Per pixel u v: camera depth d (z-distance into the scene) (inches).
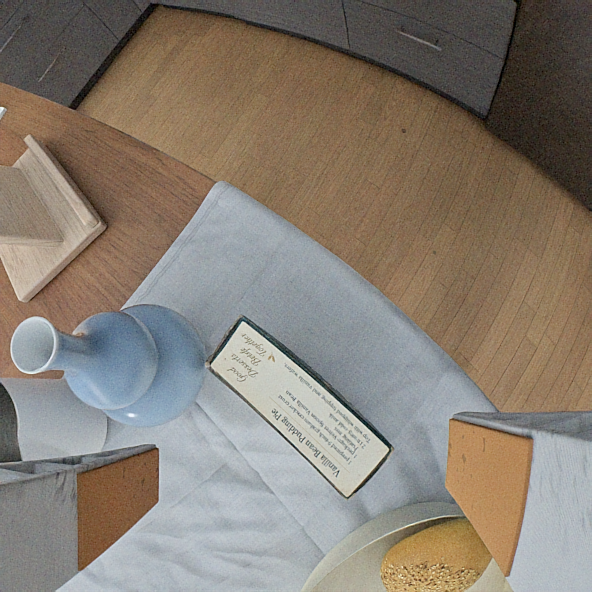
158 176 13.01
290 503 7.26
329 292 8.01
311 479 7.09
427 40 19.84
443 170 26.32
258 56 49.47
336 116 38.96
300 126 43.31
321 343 7.95
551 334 12.32
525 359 15.14
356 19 27.74
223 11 50.88
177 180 12.41
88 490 2.59
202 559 8.35
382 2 21.55
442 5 14.07
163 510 9.76
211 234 11.09
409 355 5.96
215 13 56.15
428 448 4.96
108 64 74.59
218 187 11.09
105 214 14.36
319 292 8.24
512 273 17.97
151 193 13.08
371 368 6.75
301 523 6.82
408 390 5.81
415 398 5.60
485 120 20.23
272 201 45.55
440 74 21.75
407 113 30.22
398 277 30.77
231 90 52.81
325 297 8.09
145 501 3.27
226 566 7.77
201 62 58.00
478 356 20.68
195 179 11.90
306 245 8.71
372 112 34.54
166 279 11.91
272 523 7.40
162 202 12.68
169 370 8.66
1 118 21.43
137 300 12.50
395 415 5.92
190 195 11.93
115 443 11.65
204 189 11.59
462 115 23.21
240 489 8.41
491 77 14.16
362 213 35.44
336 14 30.07
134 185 13.69
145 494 3.29
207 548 8.39
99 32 65.88
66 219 14.97
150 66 66.66
